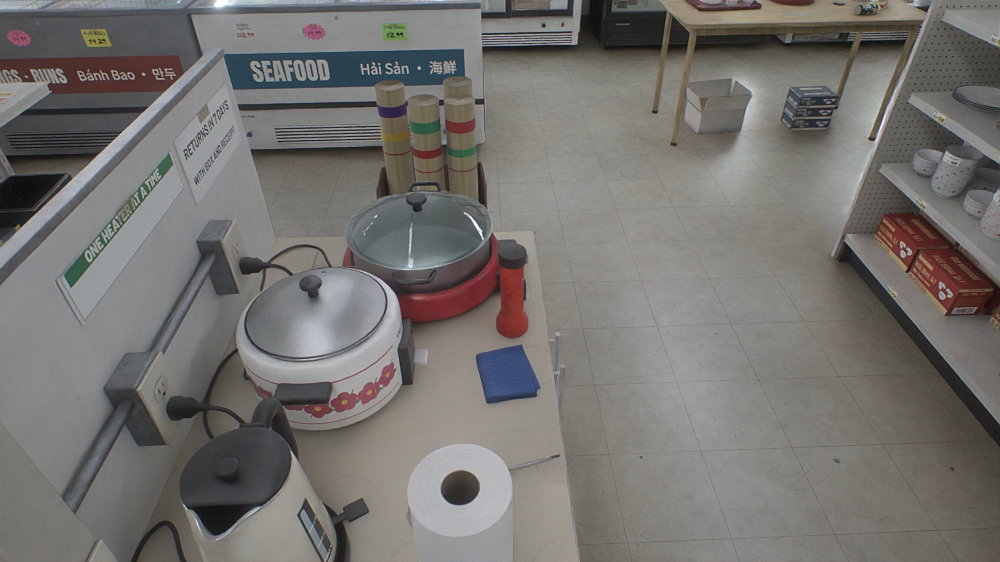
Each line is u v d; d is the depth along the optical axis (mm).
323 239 1423
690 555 1745
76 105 3500
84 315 742
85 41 3286
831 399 2192
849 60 4025
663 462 1990
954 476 1939
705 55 5137
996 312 2251
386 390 981
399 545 835
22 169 3639
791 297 2641
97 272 769
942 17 2205
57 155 3781
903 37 5199
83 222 748
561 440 973
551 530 850
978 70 2331
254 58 3375
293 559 709
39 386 666
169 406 833
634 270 2803
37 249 670
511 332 1144
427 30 3319
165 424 833
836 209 3200
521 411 1017
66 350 711
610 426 2106
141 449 856
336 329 909
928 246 2447
